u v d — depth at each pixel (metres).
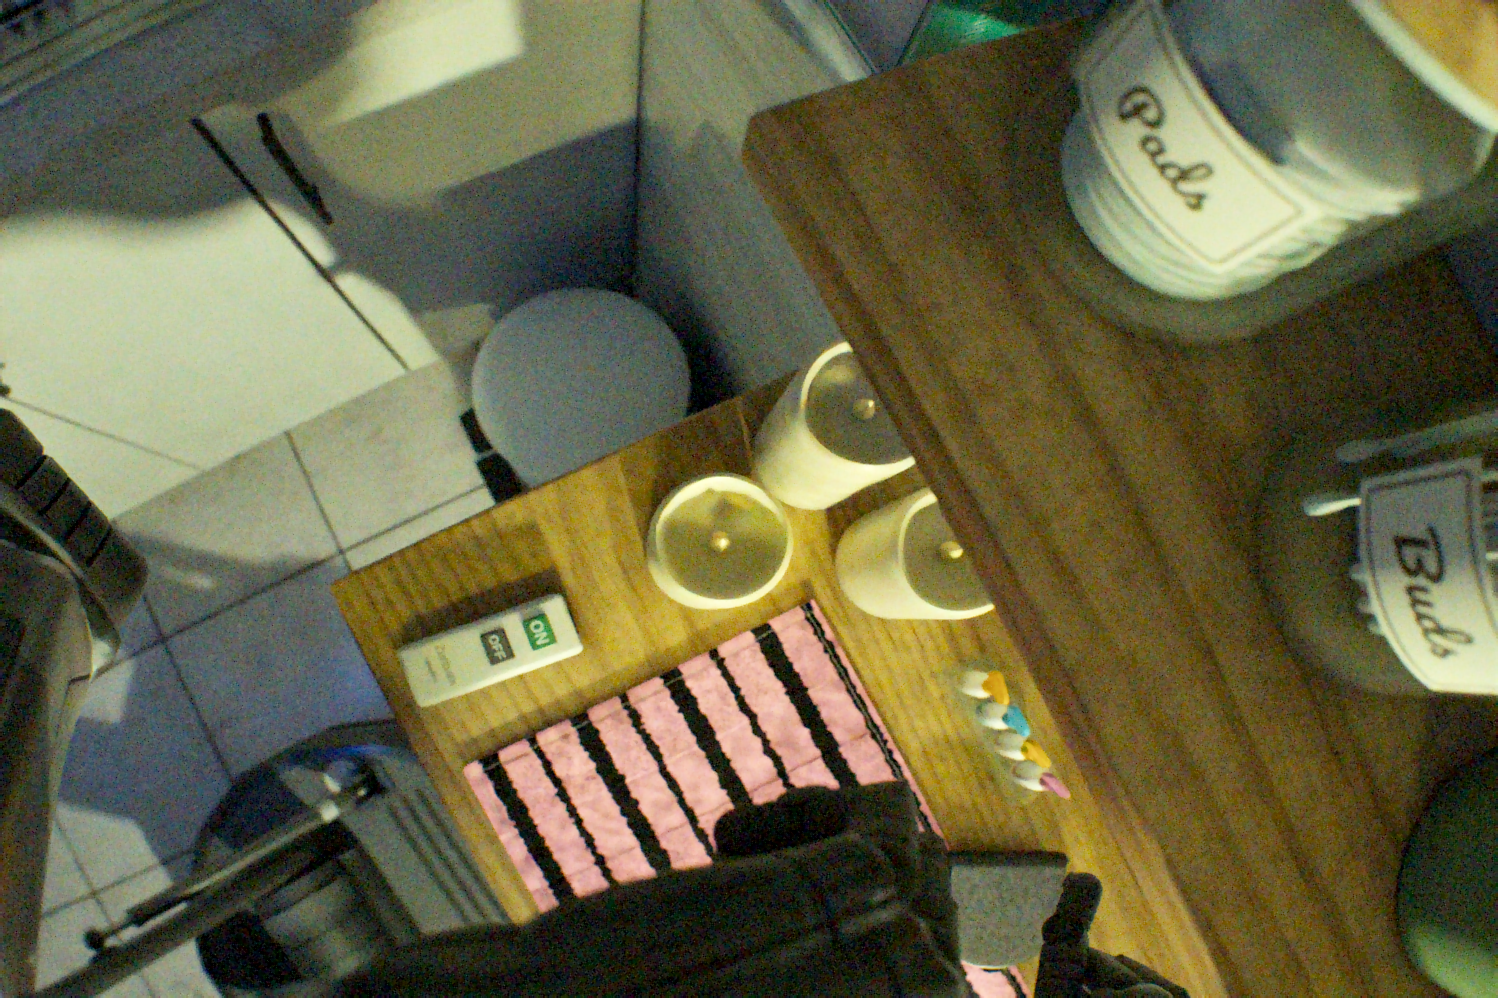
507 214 0.967
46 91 0.488
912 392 0.187
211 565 1.306
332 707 1.308
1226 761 0.185
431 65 0.650
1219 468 0.193
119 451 1.008
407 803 1.072
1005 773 0.570
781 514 0.473
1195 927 0.180
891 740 0.559
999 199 0.194
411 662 0.516
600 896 0.134
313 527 1.337
